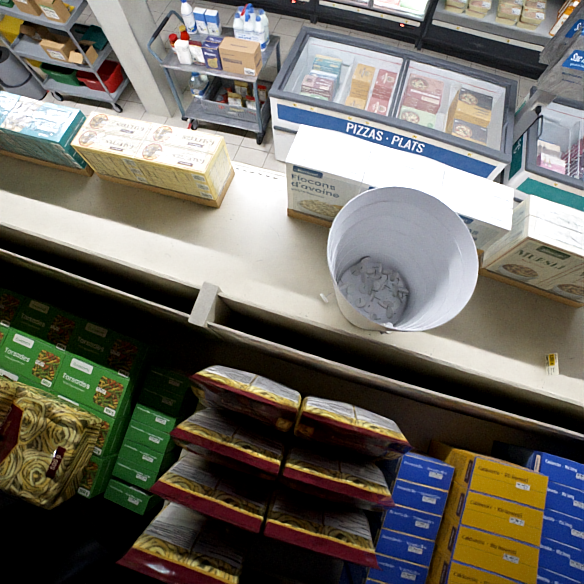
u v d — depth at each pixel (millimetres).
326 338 698
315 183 718
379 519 554
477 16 3077
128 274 731
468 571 472
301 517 511
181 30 2215
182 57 2310
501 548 480
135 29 2308
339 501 504
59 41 2616
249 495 534
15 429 579
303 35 2400
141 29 2363
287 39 3515
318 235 888
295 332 751
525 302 841
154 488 475
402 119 2183
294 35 3535
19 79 3091
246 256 916
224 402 538
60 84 3111
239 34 2288
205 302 600
